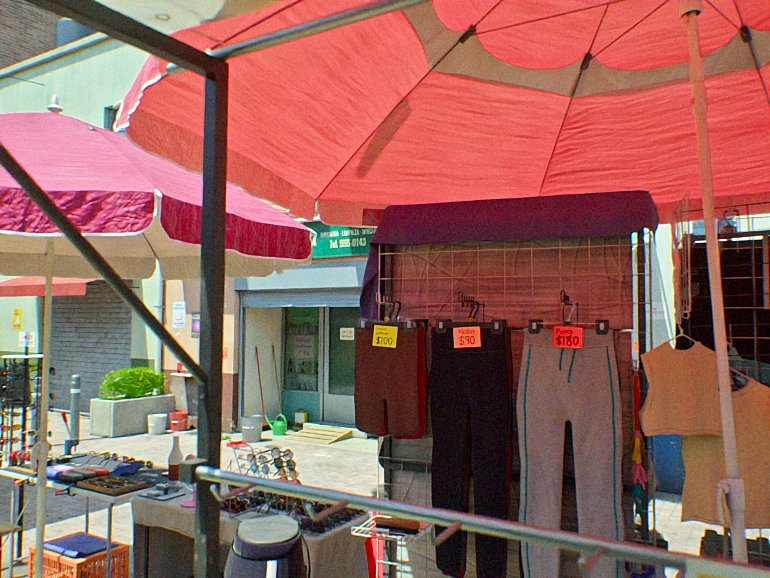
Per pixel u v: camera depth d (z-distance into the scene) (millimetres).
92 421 9370
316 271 8824
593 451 2101
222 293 899
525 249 2386
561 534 595
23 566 4278
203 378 873
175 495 3331
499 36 2275
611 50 2414
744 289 2152
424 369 2303
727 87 2470
